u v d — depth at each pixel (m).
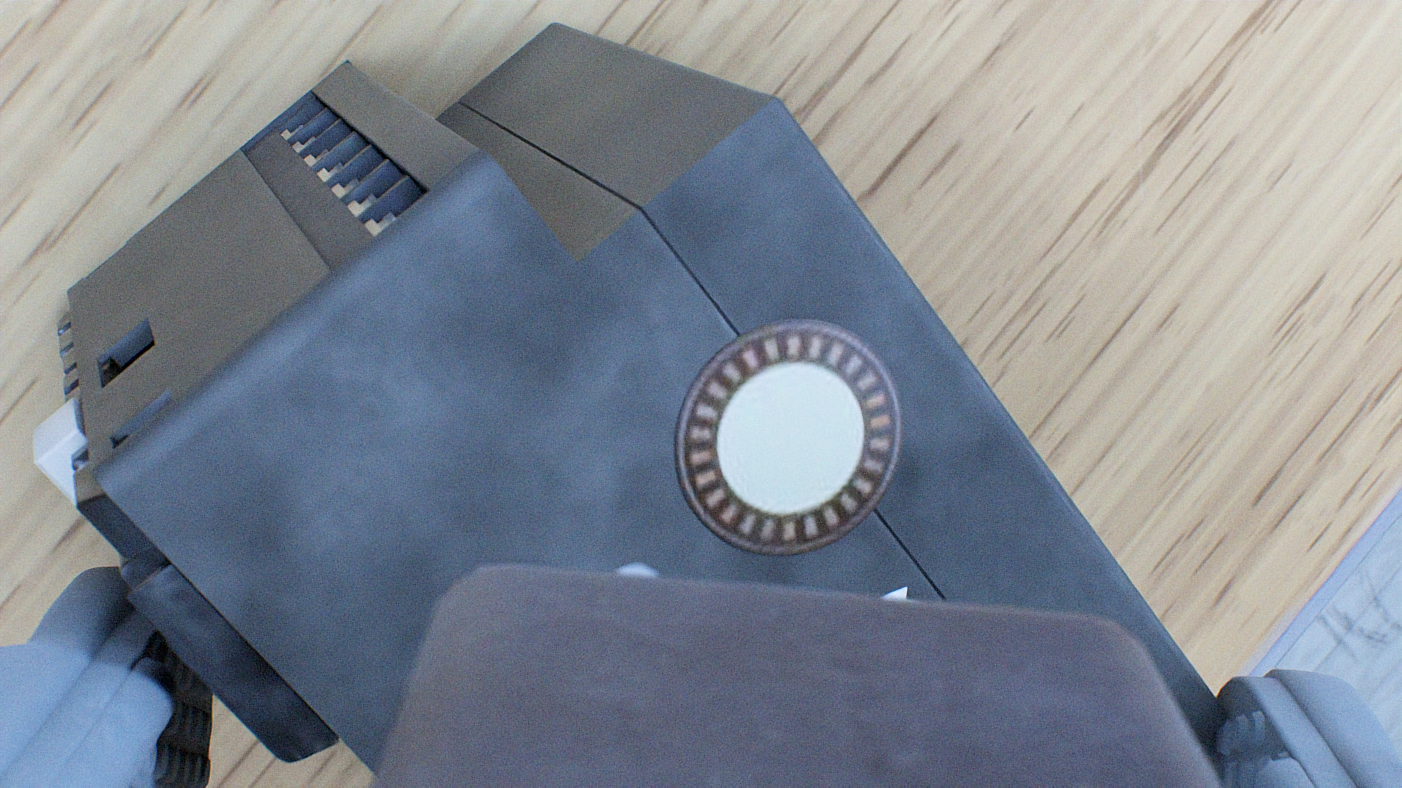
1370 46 0.256
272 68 0.218
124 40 0.213
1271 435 0.264
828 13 0.235
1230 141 0.253
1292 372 0.263
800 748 0.078
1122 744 0.082
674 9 0.229
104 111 0.214
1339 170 0.259
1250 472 0.264
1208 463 0.262
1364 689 1.350
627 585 0.094
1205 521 0.264
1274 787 0.164
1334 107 0.256
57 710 0.153
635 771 0.075
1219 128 0.252
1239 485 0.264
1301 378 0.264
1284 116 0.255
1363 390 0.267
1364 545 0.275
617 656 0.085
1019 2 0.241
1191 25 0.248
